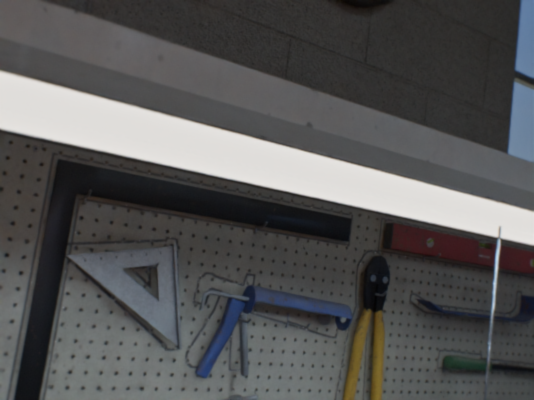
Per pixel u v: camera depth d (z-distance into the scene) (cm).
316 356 110.6
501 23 146.3
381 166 45.7
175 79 43.4
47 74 33.4
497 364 132.7
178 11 101.5
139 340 93.2
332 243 113.6
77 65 37.5
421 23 131.9
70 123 39.5
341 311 107.0
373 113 53.2
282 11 112.6
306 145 42.3
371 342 117.6
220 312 100.7
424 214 66.1
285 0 113.1
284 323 107.2
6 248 83.7
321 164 49.1
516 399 139.9
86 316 89.1
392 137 54.3
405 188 53.9
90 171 89.4
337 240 114.2
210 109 40.8
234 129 38.6
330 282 112.9
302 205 110.3
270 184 56.4
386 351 119.6
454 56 137.0
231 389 104.0
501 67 145.6
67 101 38.6
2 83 36.6
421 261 125.6
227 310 97.0
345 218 114.3
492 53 144.1
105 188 90.4
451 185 49.6
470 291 133.1
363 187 51.7
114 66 41.1
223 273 101.2
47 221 85.9
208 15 104.5
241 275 103.0
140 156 49.9
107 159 91.6
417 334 124.2
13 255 84.1
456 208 57.6
